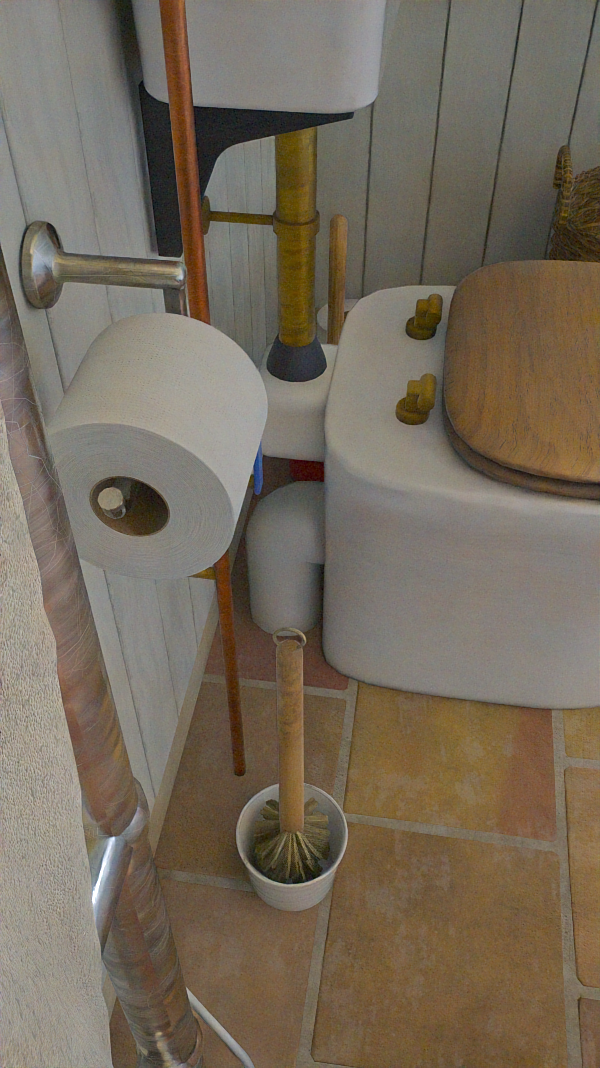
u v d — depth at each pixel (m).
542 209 1.431
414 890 1.002
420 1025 0.907
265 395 0.532
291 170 0.822
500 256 1.496
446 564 0.974
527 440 0.822
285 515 1.114
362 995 0.926
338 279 1.230
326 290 1.587
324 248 1.532
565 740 1.134
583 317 0.955
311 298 0.922
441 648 1.122
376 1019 0.911
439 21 1.267
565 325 0.944
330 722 1.151
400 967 0.945
